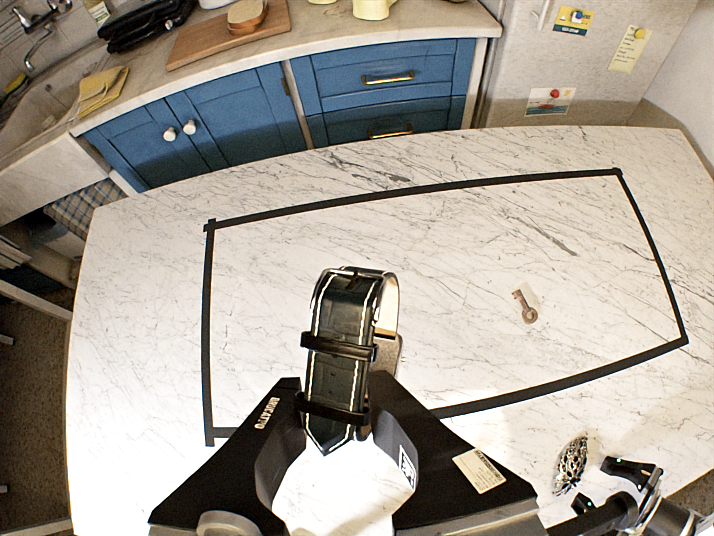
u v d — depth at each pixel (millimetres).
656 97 751
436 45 640
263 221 589
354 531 385
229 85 650
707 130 597
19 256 855
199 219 604
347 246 558
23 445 1067
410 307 511
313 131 836
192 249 579
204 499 78
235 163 895
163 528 66
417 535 69
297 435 125
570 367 453
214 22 651
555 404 434
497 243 542
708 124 587
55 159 630
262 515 75
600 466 386
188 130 702
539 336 477
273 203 603
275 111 751
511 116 830
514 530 68
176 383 483
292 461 123
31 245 1088
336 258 551
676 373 422
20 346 1295
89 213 906
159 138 736
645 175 583
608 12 507
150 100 605
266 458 103
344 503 404
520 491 77
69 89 861
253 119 766
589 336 468
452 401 452
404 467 112
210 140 785
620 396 424
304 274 544
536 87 733
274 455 109
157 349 507
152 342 513
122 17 622
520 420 431
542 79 708
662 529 234
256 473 92
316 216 585
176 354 503
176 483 417
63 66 792
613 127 641
